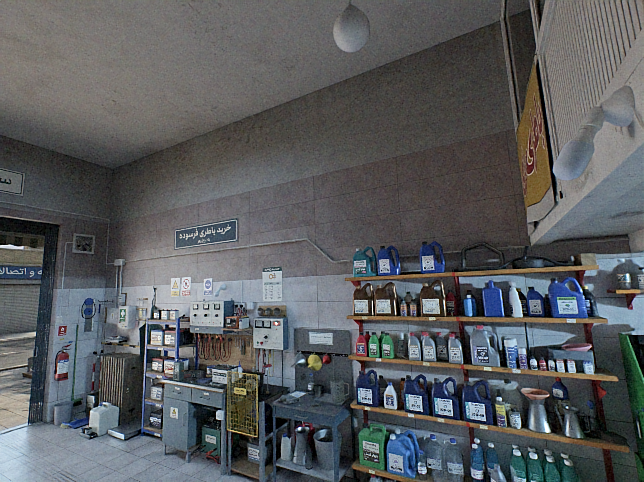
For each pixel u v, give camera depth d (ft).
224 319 12.864
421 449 9.260
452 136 9.809
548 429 7.307
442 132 9.972
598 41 2.939
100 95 12.410
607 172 2.919
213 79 11.705
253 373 11.140
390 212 10.517
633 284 7.423
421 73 10.523
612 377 6.800
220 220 14.416
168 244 16.071
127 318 16.418
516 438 8.188
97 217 18.450
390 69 11.093
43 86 11.771
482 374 8.716
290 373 11.719
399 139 10.645
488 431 8.502
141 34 9.578
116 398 15.021
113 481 10.442
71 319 16.882
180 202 15.970
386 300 9.409
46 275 16.483
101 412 14.071
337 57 10.807
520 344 8.367
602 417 7.362
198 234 15.005
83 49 10.080
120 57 10.471
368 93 11.414
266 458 10.749
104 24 9.182
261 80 11.852
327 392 10.870
